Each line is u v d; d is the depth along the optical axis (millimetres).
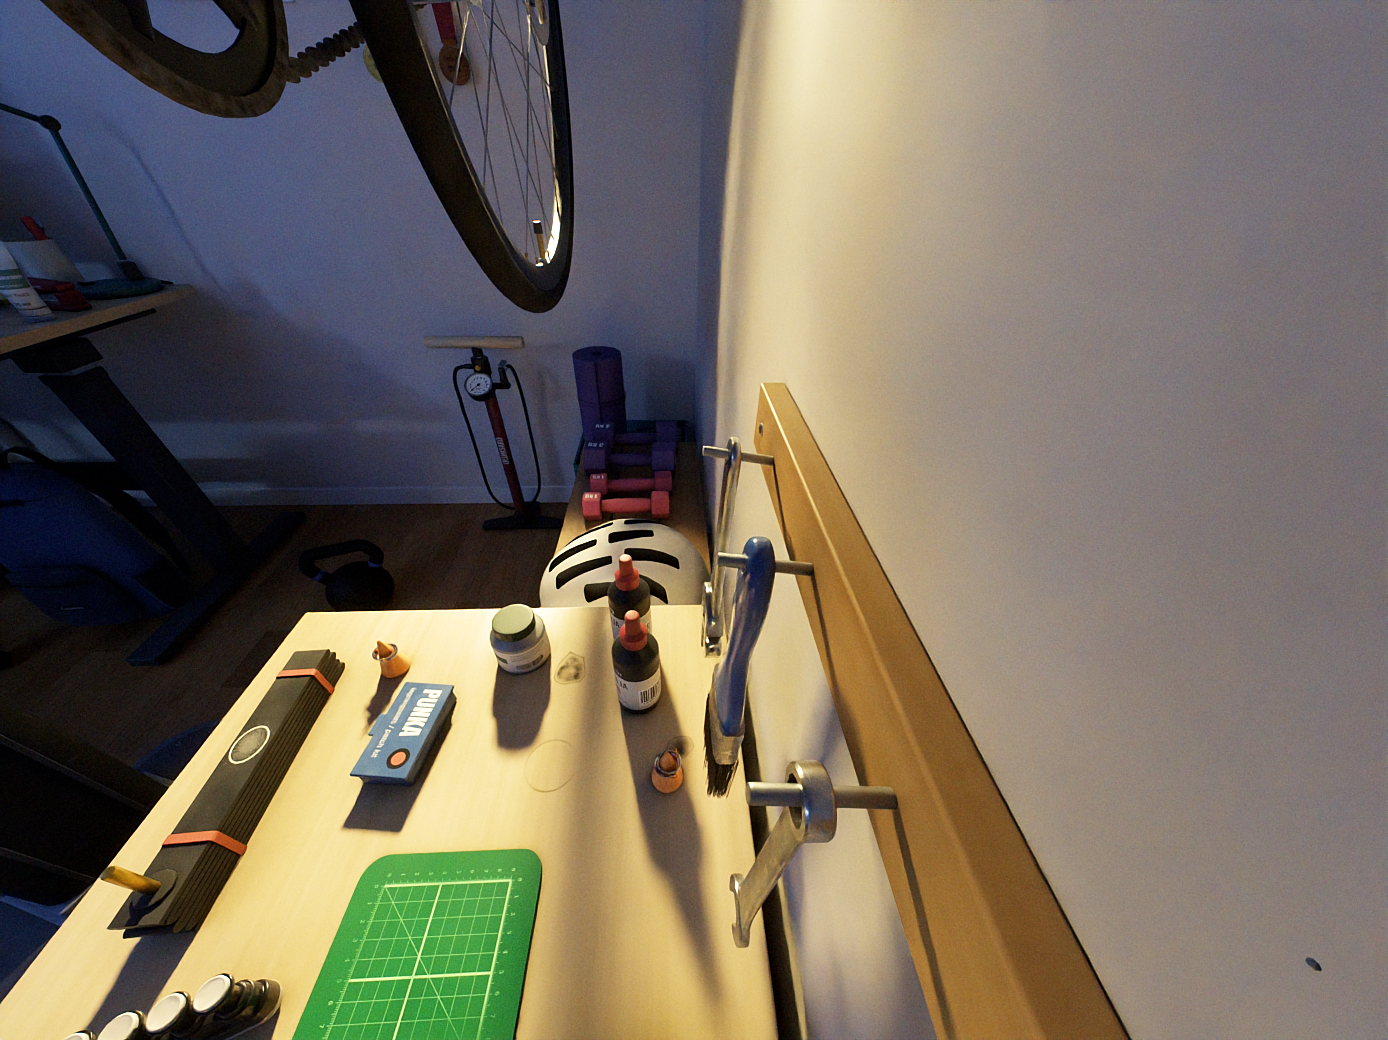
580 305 1272
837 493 221
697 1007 292
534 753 412
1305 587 62
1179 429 77
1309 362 61
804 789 130
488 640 506
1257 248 66
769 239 378
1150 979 83
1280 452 64
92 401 996
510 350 1342
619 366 1145
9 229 1109
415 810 375
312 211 1112
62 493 1038
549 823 370
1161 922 81
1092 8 91
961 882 106
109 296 1018
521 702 450
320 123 1012
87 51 928
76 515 1059
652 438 1112
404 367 1361
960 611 135
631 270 1222
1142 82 82
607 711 445
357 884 334
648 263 1213
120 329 1262
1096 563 92
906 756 130
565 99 747
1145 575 83
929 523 151
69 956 304
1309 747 62
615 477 1058
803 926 305
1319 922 61
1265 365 66
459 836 362
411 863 344
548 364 1373
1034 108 106
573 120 1026
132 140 1016
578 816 374
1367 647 56
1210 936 73
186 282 1197
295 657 443
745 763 538
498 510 1649
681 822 372
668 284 1247
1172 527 78
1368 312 56
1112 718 89
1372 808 56
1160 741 80
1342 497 58
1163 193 79
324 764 402
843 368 223
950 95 137
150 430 1100
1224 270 70
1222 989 72
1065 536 99
